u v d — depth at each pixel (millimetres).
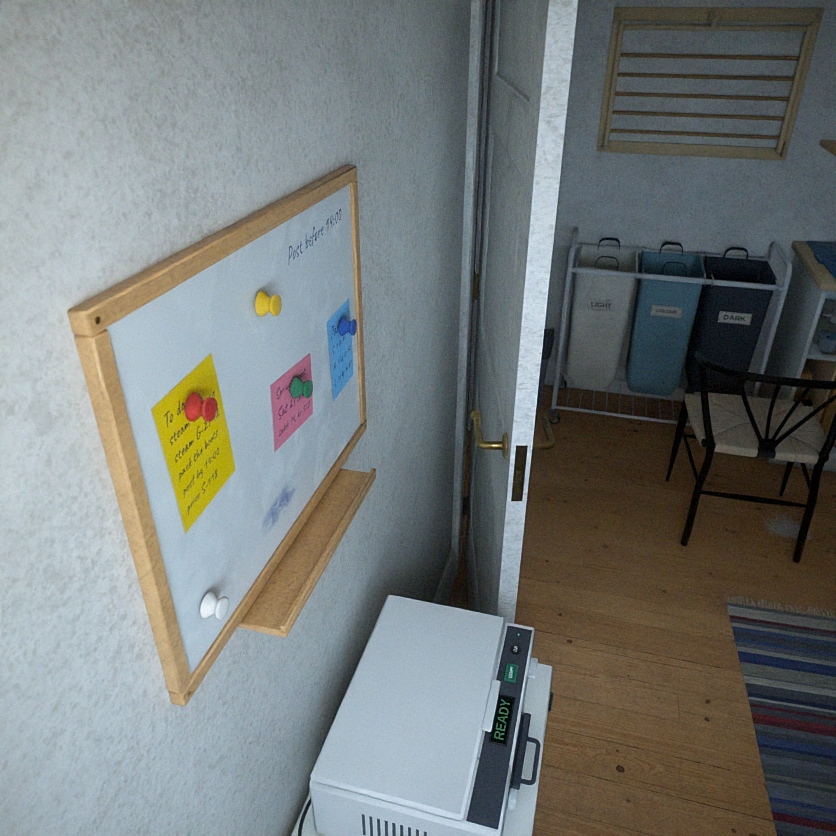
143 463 605
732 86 2941
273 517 888
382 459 1409
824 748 1935
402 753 1064
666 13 2861
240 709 905
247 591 844
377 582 1505
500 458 1474
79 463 547
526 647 1263
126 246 566
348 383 1100
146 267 595
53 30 465
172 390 632
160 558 642
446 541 2322
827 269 2803
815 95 2880
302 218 851
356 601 1366
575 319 3216
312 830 1109
